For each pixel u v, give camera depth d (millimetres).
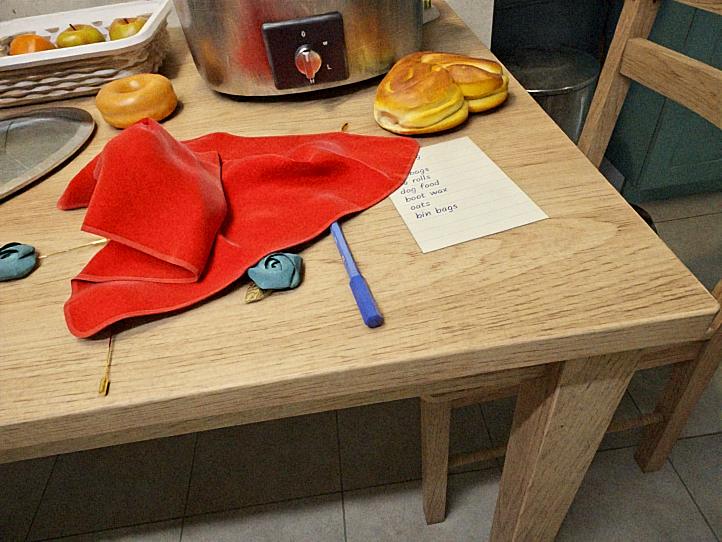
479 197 399
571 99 1049
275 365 298
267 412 385
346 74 553
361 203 411
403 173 437
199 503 995
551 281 322
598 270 325
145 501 1011
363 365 291
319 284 346
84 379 307
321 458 1034
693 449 961
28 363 323
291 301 337
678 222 1448
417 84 468
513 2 1294
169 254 363
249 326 324
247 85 569
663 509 889
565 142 448
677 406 758
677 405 756
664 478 927
